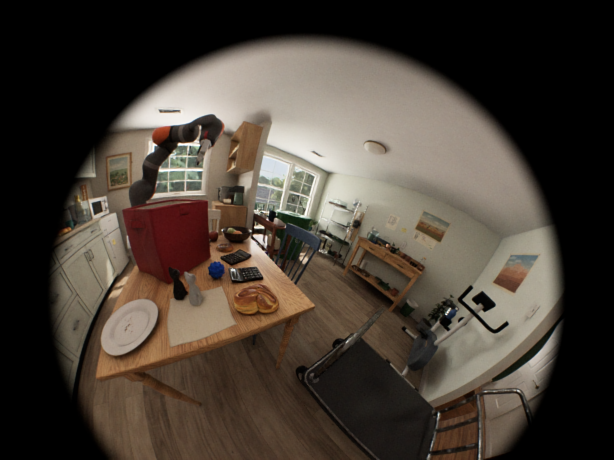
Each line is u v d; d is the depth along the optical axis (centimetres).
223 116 68.5
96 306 42.2
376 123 58.9
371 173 184.1
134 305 23.3
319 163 224.9
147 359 17.7
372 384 73.8
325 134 105.7
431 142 46.6
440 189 105.6
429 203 148.7
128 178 59.8
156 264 31.1
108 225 54.4
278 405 73.8
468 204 85.3
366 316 180.7
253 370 88.3
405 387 74.4
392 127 55.1
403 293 185.2
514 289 38.0
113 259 72.9
